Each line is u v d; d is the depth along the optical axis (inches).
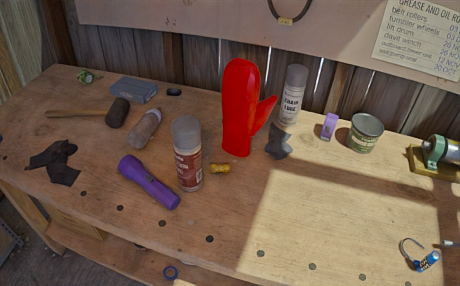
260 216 27.04
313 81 40.32
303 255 24.05
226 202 28.13
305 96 42.36
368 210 27.61
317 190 29.50
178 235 25.19
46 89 42.03
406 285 21.36
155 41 43.87
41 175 29.16
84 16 39.39
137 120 36.83
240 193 29.00
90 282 51.86
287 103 34.69
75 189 28.17
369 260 23.48
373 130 32.05
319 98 41.80
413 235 25.20
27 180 28.45
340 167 31.99
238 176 30.64
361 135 32.11
